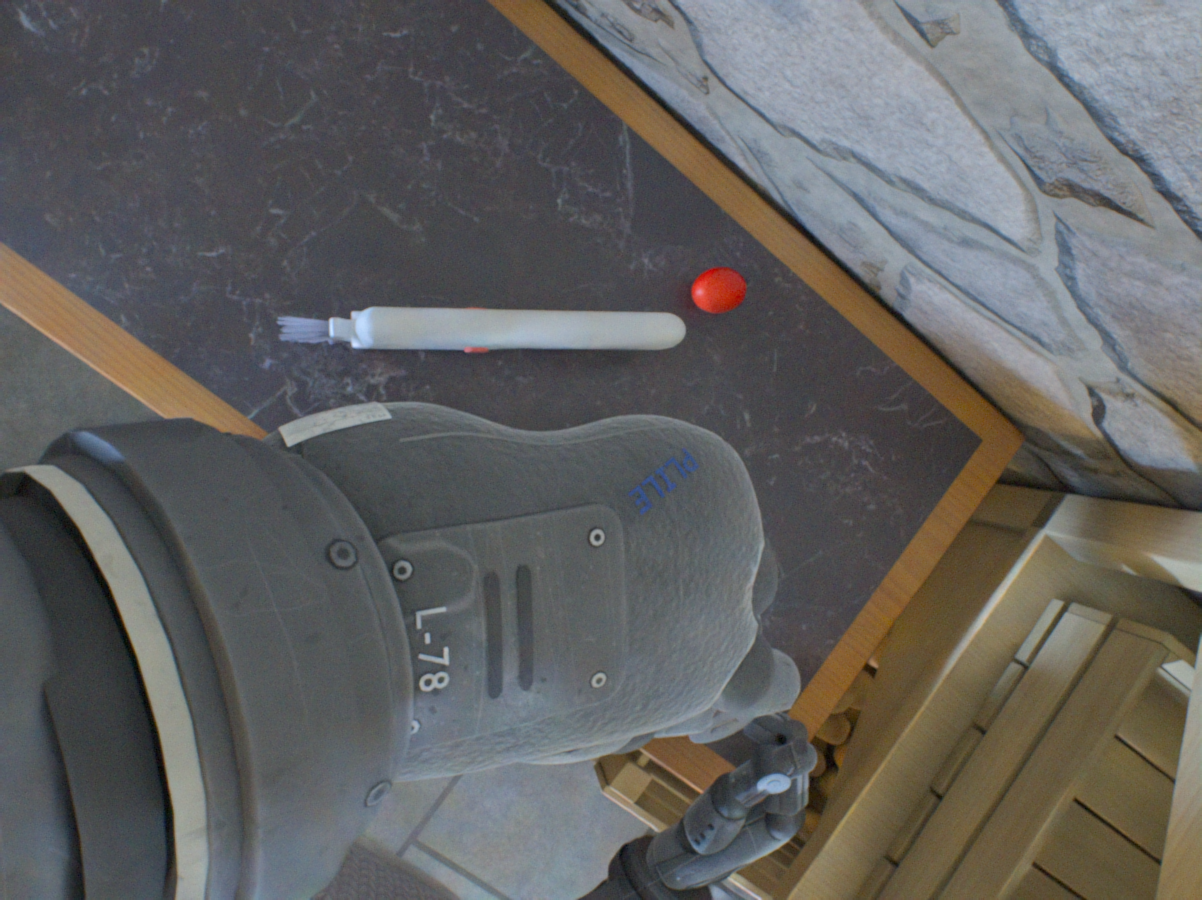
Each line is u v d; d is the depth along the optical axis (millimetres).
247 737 75
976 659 592
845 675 550
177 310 455
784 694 189
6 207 436
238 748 76
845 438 540
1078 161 328
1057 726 529
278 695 77
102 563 75
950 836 546
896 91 363
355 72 467
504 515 114
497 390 493
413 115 475
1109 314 401
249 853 78
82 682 71
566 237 496
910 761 586
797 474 535
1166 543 502
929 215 429
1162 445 474
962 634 600
